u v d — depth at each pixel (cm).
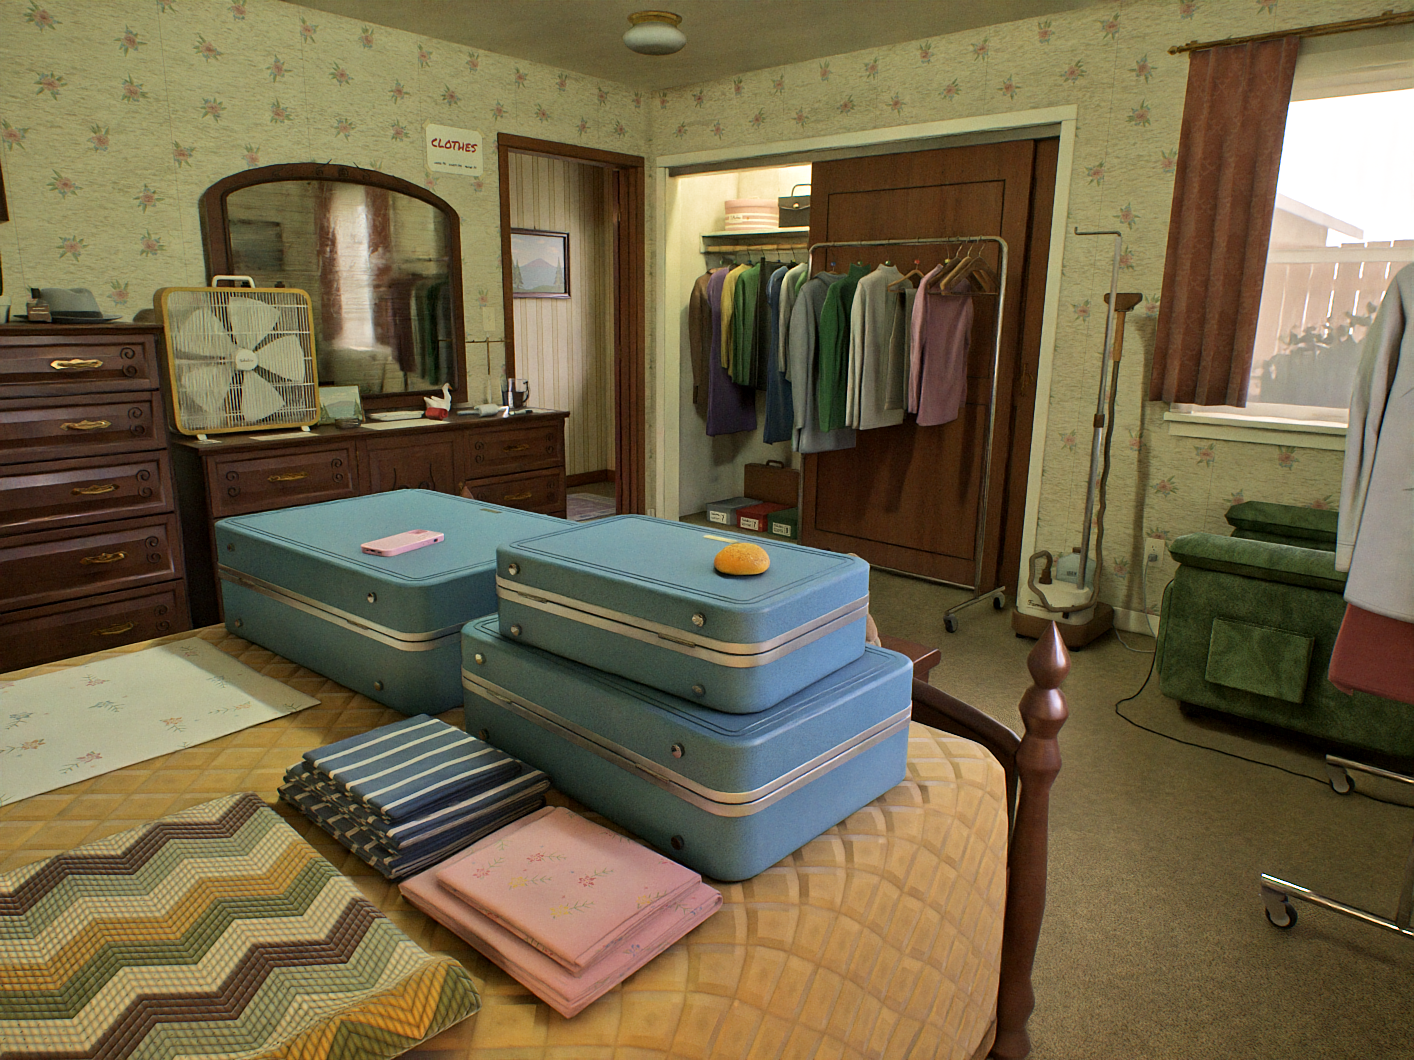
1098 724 303.3
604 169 656.0
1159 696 325.8
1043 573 375.6
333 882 109.7
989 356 415.0
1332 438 331.9
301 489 357.2
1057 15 370.2
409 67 410.6
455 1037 90.1
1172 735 296.0
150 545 320.3
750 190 576.3
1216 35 335.7
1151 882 219.9
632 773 122.2
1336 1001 182.3
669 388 548.9
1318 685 271.0
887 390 396.0
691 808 115.1
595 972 95.4
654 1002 95.5
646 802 121.1
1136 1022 176.5
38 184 319.0
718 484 615.4
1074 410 391.8
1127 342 373.4
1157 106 352.2
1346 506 193.4
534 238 622.3
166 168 347.0
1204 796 259.1
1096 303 378.8
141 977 94.3
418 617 154.4
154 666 178.9
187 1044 85.8
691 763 113.7
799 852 121.4
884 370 411.1
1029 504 410.2
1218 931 202.7
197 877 110.7
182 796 133.0
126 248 341.7
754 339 528.5
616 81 494.7
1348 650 210.7
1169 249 351.2
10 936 100.0
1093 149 369.7
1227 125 332.8
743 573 127.2
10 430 285.4
